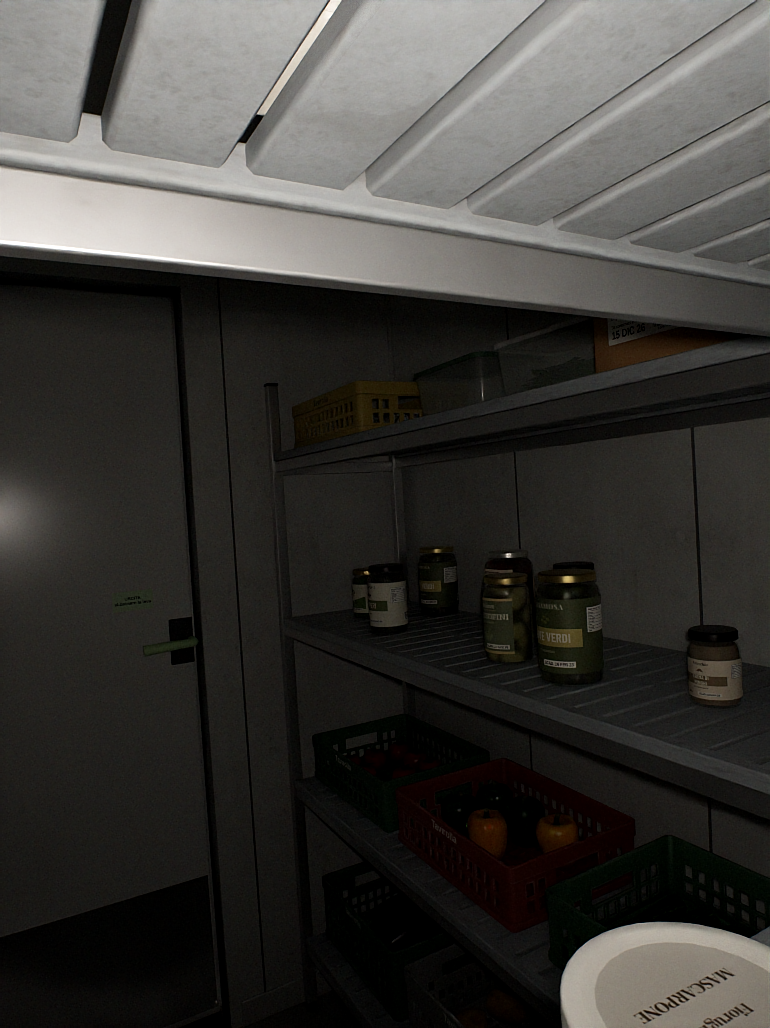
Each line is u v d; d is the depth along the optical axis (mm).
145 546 1794
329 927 1855
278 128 238
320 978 1954
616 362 909
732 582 1166
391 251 302
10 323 1647
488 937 1150
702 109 237
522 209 315
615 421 1307
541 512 1567
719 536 1182
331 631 1624
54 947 1674
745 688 983
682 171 284
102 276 1702
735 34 200
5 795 1629
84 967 1706
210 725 1820
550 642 1054
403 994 1547
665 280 388
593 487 1426
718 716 873
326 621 1767
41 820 1666
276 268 276
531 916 1163
